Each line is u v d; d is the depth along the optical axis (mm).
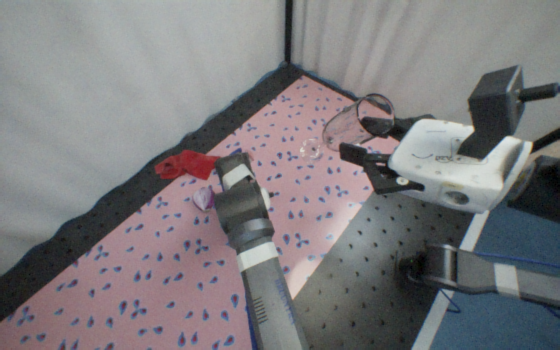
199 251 595
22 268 591
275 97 884
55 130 487
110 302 542
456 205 213
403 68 684
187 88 686
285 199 661
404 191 246
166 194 684
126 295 549
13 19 357
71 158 553
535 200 180
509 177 181
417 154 230
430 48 592
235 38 714
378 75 759
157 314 526
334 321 507
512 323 1069
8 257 576
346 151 286
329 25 749
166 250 600
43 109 450
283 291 194
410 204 640
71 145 530
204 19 595
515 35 477
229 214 236
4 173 459
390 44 666
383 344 483
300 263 571
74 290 559
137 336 506
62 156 536
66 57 433
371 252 579
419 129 255
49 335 513
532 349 1019
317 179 691
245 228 220
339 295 533
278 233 612
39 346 504
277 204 654
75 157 556
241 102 885
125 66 513
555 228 1283
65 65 439
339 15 709
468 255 416
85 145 554
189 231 624
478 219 614
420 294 528
